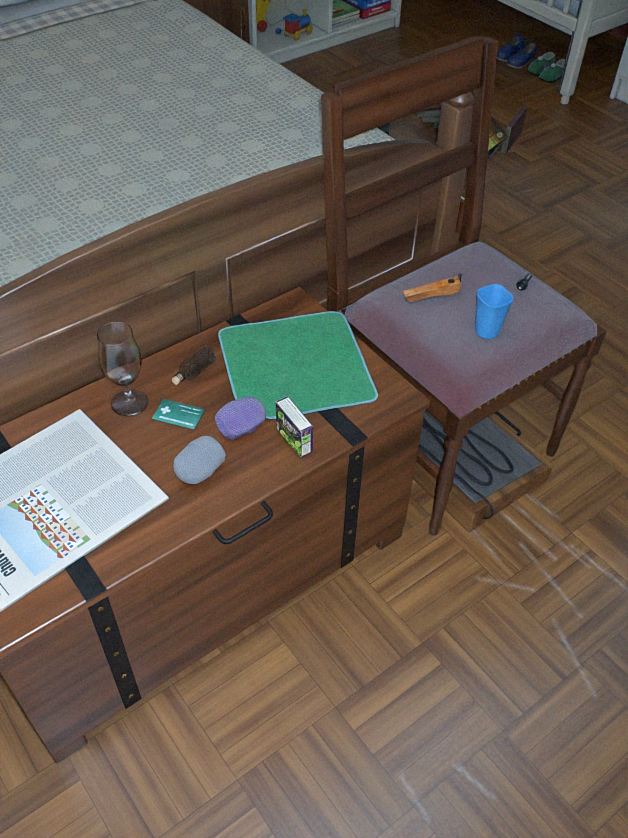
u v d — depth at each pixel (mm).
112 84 2253
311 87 2251
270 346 1705
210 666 1757
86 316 1573
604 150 3157
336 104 1551
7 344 1500
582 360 1897
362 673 1754
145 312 1659
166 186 1936
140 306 1641
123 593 1382
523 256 2713
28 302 1472
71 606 1310
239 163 2007
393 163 1841
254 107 2186
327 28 3606
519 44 3602
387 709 1704
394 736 1667
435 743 1660
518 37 3599
